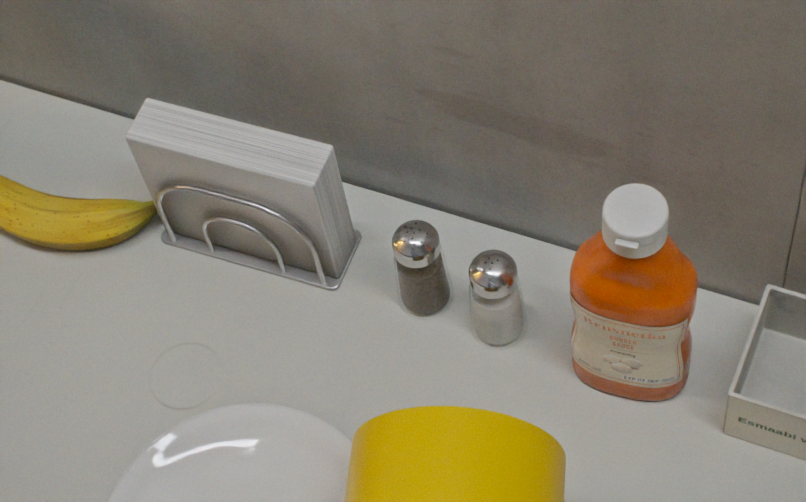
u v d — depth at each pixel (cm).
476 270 107.9
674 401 110.5
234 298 118.8
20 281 121.8
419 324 115.9
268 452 110.9
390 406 112.7
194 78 120.2
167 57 119.2
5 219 121.4
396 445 96.4
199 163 110.9
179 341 117.4
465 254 118.6
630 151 104.9
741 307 113.8
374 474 96.5
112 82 126.0
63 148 128.1
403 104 111.4
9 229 121.4
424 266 110.4
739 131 98.4
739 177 102.4
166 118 112.2
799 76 91.7
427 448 95.4
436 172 117.3
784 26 88.7
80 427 114.5
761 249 108.3
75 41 122.9
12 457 113.9
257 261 119.9
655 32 93.7
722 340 112.6
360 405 113.0
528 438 97.0
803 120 94.9
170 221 120.5
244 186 111.3
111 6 116.3
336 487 108.8
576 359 109.7
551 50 99.2
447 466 94.5
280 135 110.3
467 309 116.1
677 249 98.7
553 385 112.2
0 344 119.0
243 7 109.3
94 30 120.2
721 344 112.4
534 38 98.9
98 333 118.5
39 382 116.9
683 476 107.5
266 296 118.6
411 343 115.2
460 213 120.9
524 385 112.4
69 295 120.6
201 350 116.8
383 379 113.9
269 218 114.0
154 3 113.6
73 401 115.7
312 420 110.6
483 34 100.7
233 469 110.7
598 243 98.5
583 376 111.0
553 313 115.2
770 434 106.0
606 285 99.4
